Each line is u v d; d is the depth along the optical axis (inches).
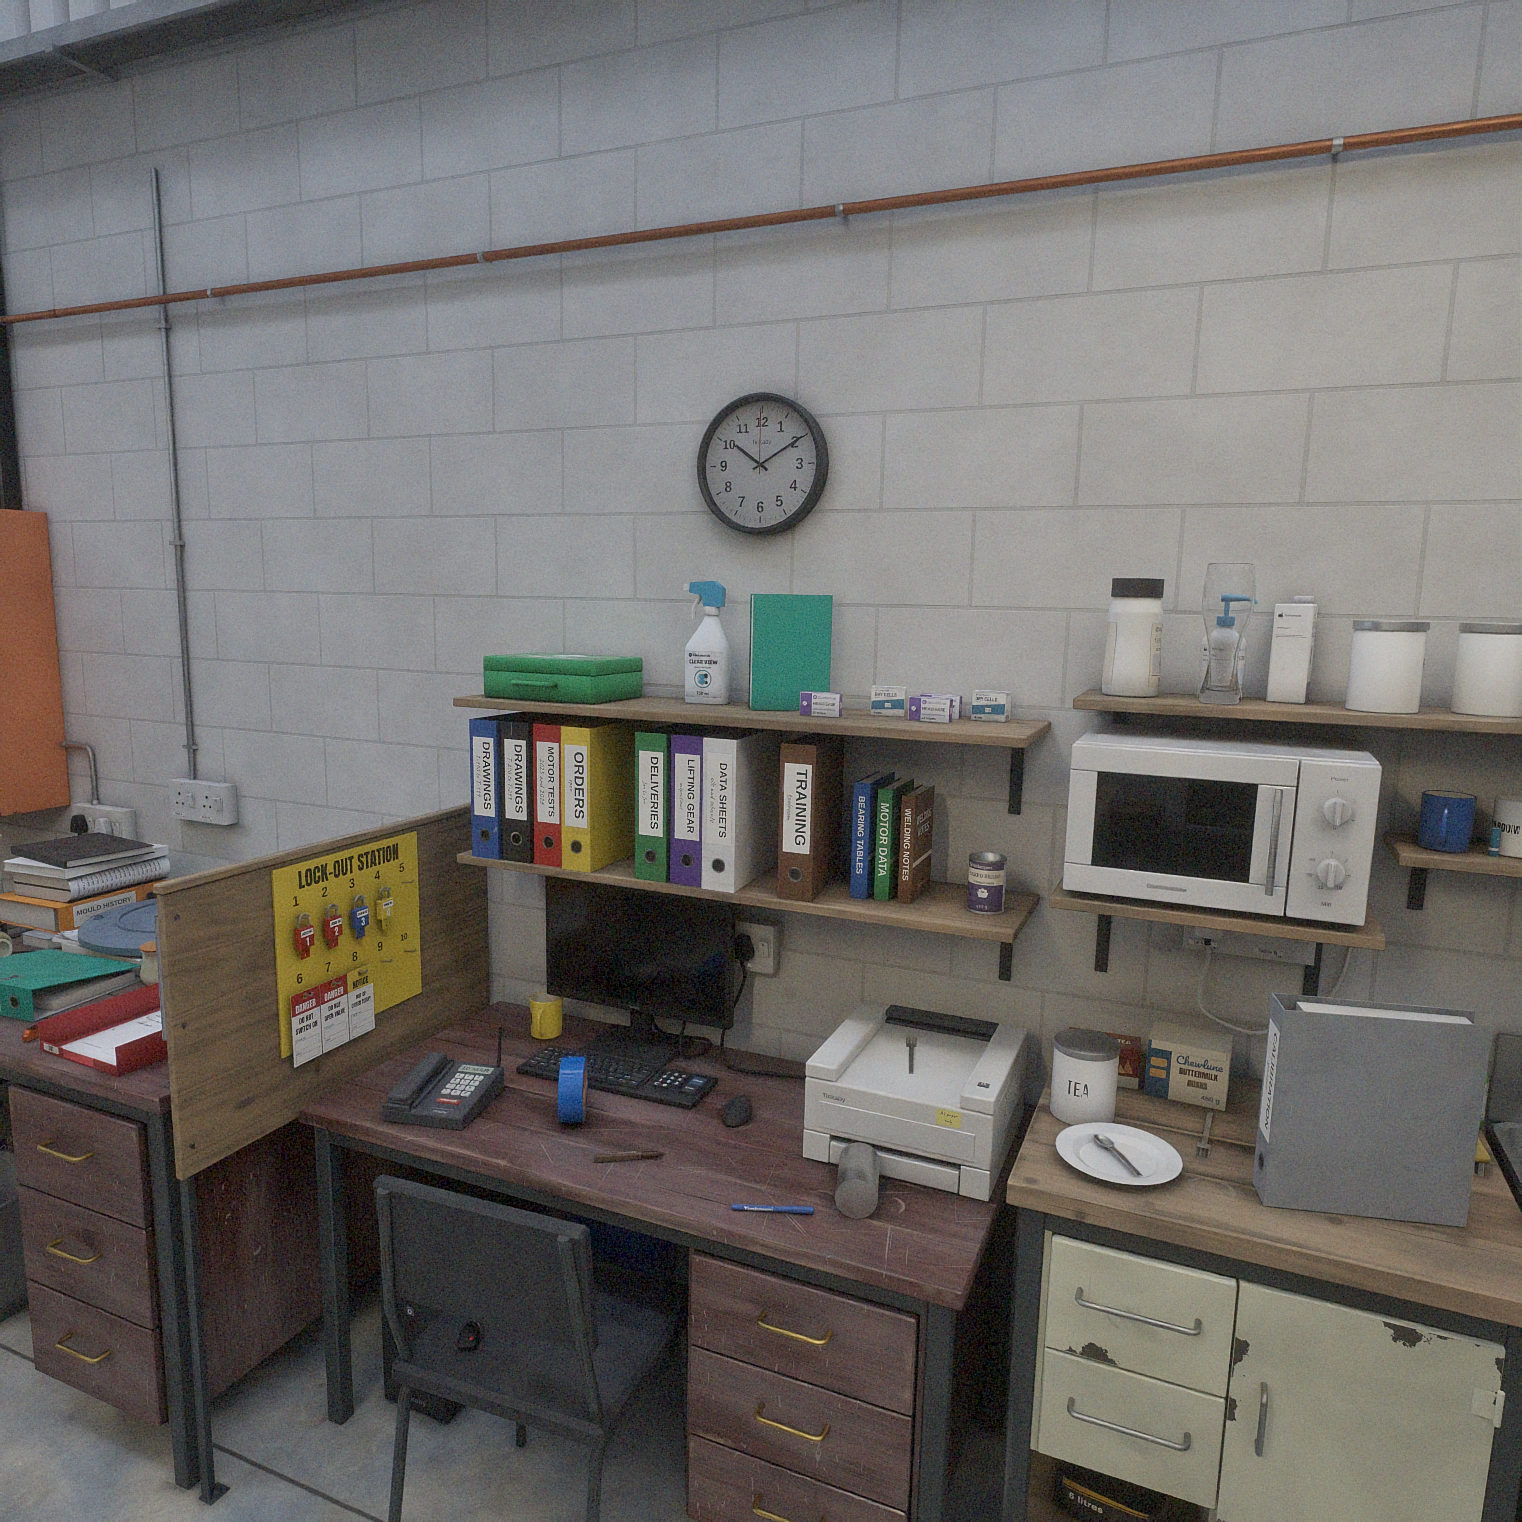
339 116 105.88
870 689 91.80
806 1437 70.60
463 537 106.77
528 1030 104.33
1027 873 88.49
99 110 118.73
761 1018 100.52
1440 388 72.59
